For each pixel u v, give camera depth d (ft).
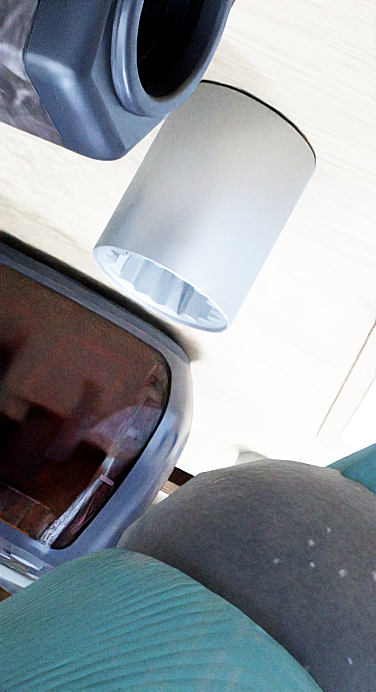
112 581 0.259
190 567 0.267
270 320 1.484
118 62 0.573
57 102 0.580
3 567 6.446
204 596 0.256
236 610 0.257
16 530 1.591
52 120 0.601
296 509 0.271
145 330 1.641
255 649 0.251
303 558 0.265
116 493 1.627
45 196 1.465
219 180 1.037
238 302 1.071
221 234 1.039
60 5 0.553
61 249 1.601
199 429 2.064
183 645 0.247
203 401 1.910
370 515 0.276
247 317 1.510
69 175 1.377
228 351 1.652
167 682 0.241
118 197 1.368
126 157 1.269
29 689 0.236
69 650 0.243
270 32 0.954
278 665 0.252
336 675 0.263
